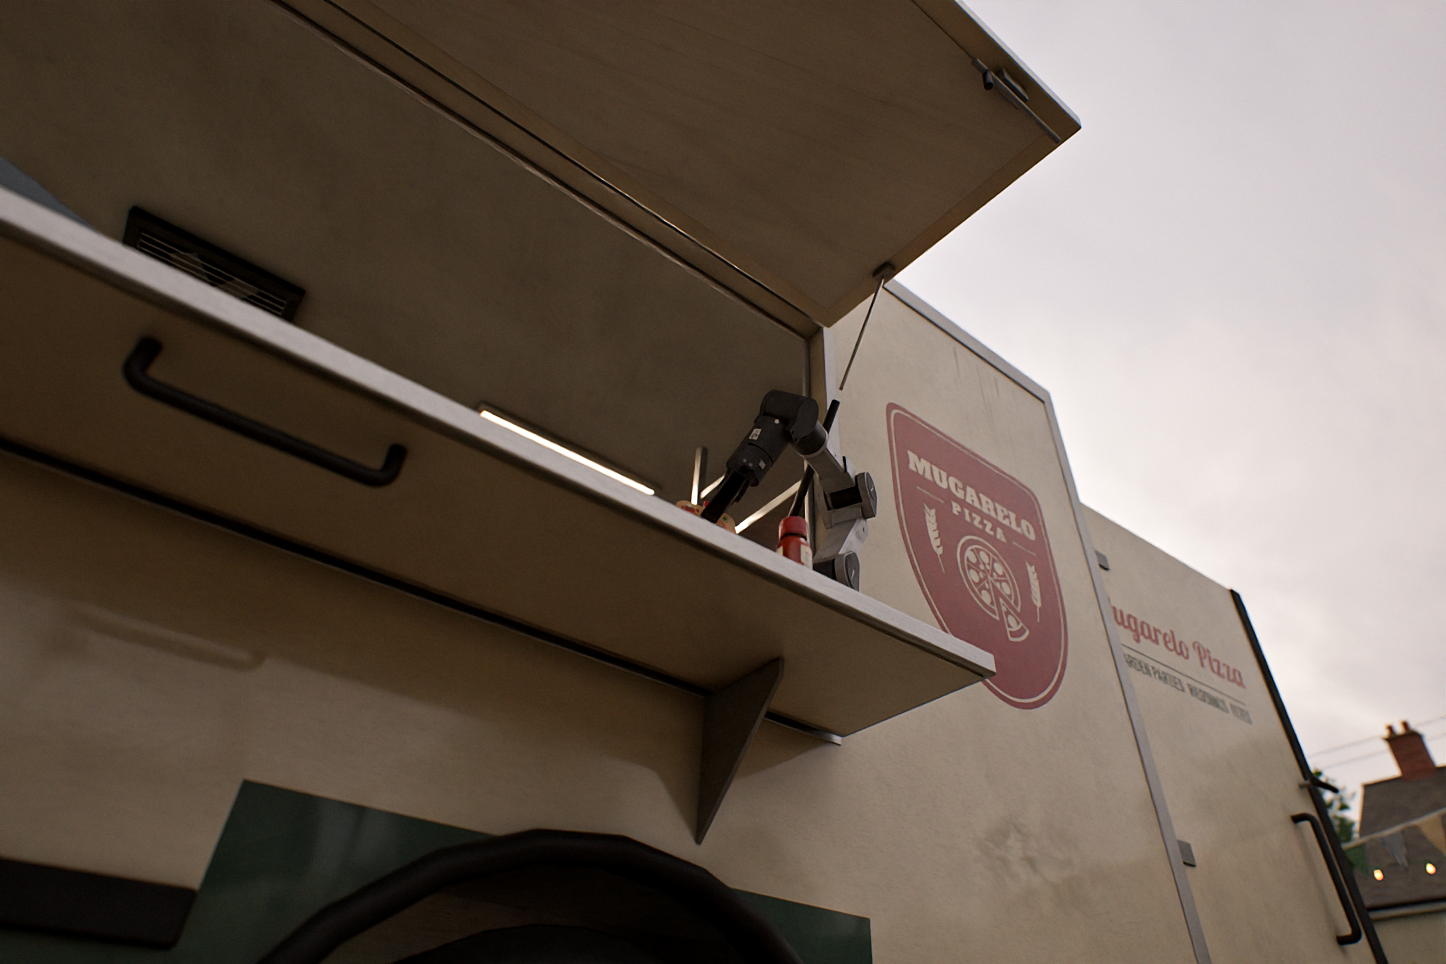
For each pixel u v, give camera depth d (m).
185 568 0.816
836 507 1.422
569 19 1.309
